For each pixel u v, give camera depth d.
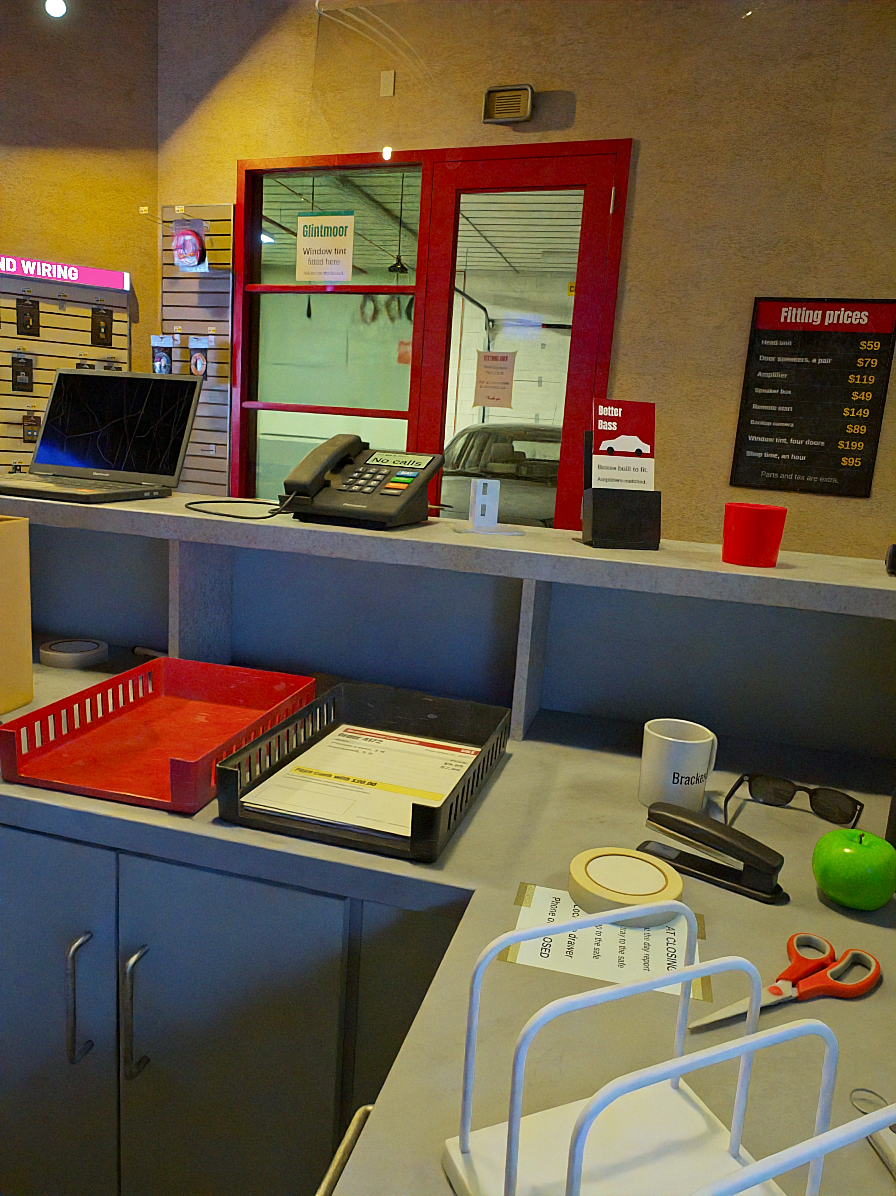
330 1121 0.921
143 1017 0.963
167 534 1.306
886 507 3.734
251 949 0.910
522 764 1.152
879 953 0.770
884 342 3.629
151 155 4.806
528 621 1.205
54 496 1.358
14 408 4.709
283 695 1.265
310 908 0.882
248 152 4.610
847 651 1.264
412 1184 0.502
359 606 1.451
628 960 0.732
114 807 0.946
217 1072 0.950
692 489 4.024
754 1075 0.609
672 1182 0.494
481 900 0.811
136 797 0.951
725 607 1.298
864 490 3.745
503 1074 0.593
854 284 3.648
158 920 0.935
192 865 0.917
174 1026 0.954
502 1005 0.664
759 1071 0.613
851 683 1.270
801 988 0.694
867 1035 0.659
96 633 1.596
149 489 1.484
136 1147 0.999
